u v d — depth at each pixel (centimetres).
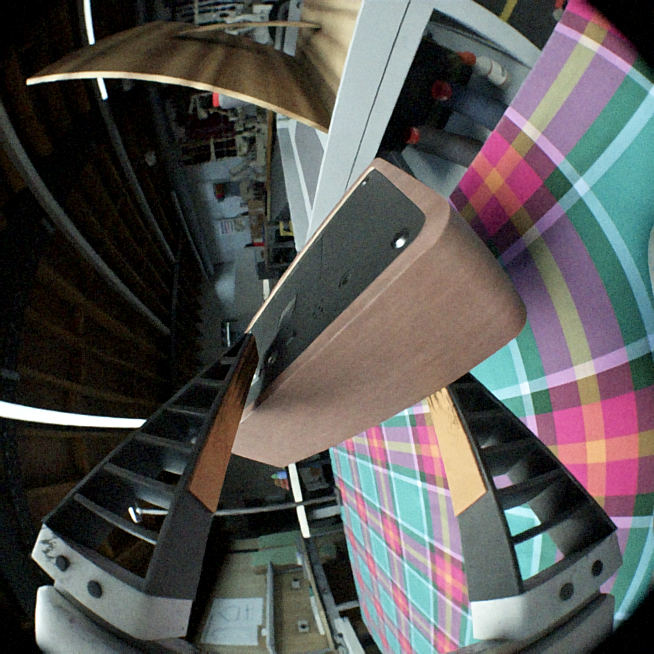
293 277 13.8
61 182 109.5
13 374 66.5
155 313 360.1
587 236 7.4
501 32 5.9
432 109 36.7
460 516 5.2
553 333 10.6
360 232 8.1
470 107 20.9
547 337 11.1
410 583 26.0
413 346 6.1
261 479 506.7
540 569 7.5
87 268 170.3
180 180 352.9
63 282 127.4
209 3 100.5
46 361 117.4
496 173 12.3
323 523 487.0
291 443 10.7
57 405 121.8
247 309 427.5
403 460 30.5
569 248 8.7
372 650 78.3
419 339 6.0
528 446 5.2
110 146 176.2
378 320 5.6
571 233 8.4
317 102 22.7
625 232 5.0
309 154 36.6
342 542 288.4
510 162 10.9
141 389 281.0
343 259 8.3
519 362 13.4
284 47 33.2
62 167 97.8
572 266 8.8
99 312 181.0
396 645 25.9
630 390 5.4
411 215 5.7
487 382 16.4
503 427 6.3
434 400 8.2
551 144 7.5
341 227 10.4
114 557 102.7
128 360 243.3
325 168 21.2
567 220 8.4
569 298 9.3
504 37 6.3
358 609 136.8
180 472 6.5
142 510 57.7
